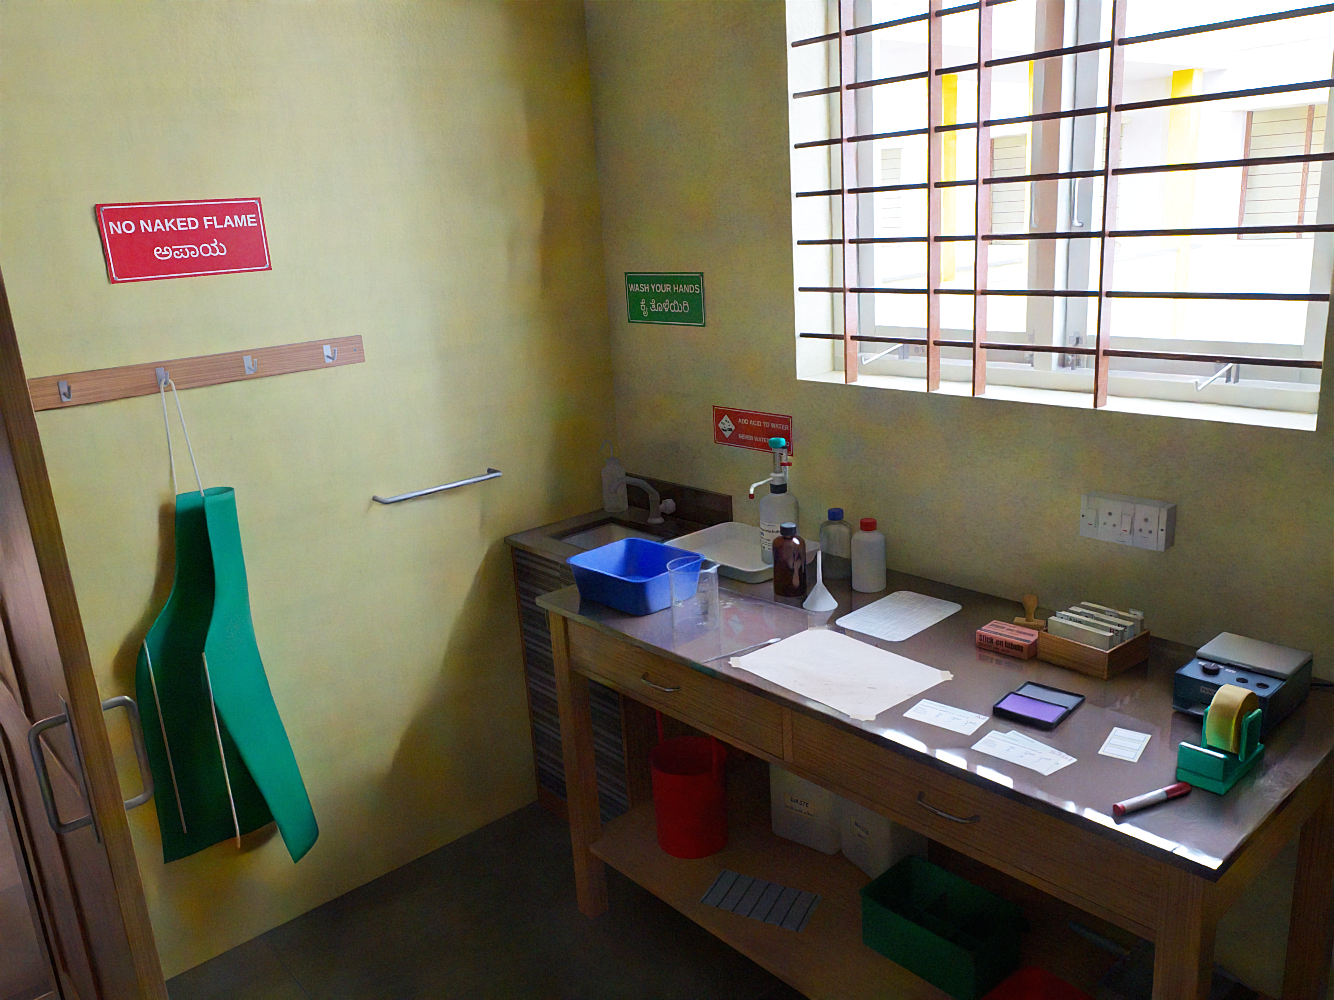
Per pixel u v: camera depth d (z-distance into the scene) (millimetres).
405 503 2871
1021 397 2272
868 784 1892
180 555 2469
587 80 3038
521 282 3002
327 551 2743
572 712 2604
